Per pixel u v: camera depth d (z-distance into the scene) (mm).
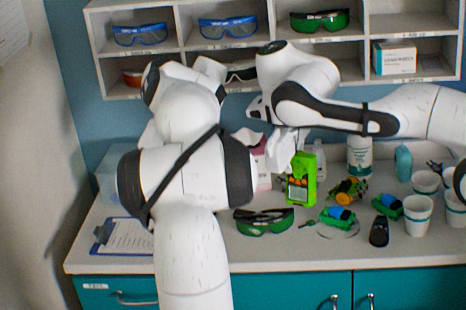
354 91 1683
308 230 1496
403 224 1472
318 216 1503
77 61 1712
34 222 1512
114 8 1443
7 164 1390
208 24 1485
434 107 1062
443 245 1383
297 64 1201
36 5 1584
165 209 830
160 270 808
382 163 1735
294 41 1446
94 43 1495
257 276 1444
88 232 1585
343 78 1508
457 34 1398
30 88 1532
